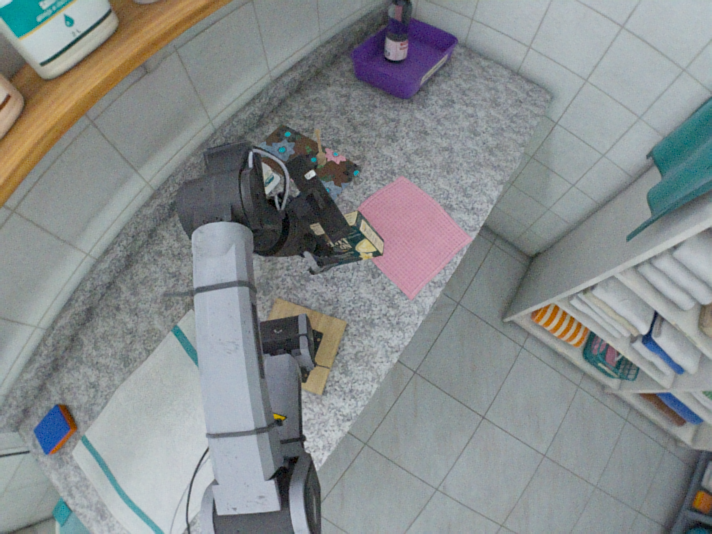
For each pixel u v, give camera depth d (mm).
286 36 675
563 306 1097
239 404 215
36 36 199
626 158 859
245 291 248
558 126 953
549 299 1121
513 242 1649
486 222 1665
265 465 203
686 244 593
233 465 200
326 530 1212
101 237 564
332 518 1232
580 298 1063
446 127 788
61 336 551
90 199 495
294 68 759
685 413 1083
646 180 807
